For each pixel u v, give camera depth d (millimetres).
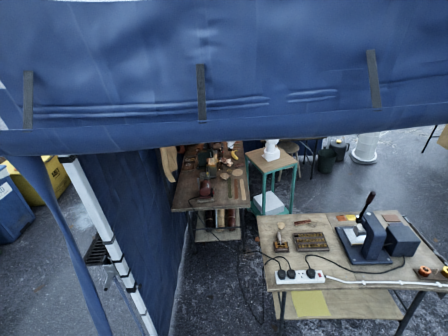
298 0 623
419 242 1563
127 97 746
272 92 753
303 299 1990
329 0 624
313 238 1766
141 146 731
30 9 631
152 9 624
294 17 640
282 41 667
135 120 794
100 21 638
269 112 785
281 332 1924
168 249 2130
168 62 700
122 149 739
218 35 660
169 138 706
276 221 1934
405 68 723
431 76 741
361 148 3700
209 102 758
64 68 701
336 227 1824
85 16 634
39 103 755
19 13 637
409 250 1606
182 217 2759
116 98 747
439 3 646
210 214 2661
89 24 642
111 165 1233
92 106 758
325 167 3546
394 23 661
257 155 2558
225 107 770
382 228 1504
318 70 721
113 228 1216
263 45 672
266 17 636
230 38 664
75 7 626
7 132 677
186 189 2169
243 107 771
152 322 1679
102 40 657
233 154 2528
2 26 653
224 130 687
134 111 768
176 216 2471
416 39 687
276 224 1910
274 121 671
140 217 1574
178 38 667
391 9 644
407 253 1622
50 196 863
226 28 652
